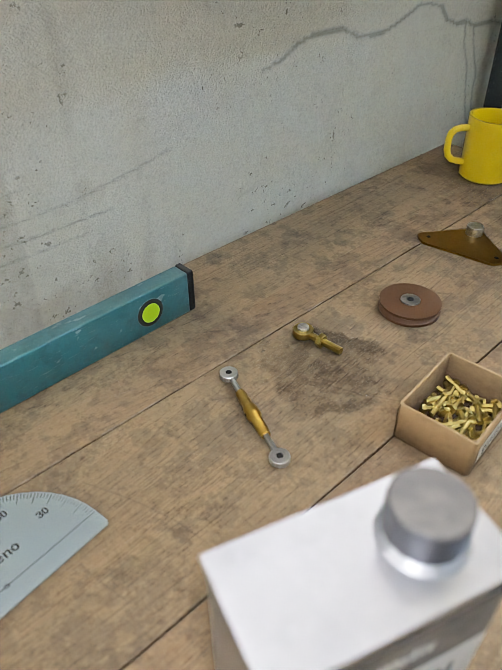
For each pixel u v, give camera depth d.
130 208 0.679
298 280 0.714
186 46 0.633
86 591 0.409
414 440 0.502
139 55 0.600
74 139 0.593
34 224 0.605
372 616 0.213
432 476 0.235
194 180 0.726
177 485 0.479
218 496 0.471
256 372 0.585
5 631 0.387
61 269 0.652
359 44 0.821
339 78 0.825
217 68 0.674
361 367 0.590
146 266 0.736
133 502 0.467
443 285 0.703
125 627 0.389
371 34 0.829
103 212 0.656
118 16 0.566
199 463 0.497
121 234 0.687
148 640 0.382
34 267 0.627
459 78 1.042
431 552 0.218
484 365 0.590
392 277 0.717
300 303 0.676
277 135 0.791
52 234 0.624
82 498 0.470
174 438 0.519
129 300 0.595
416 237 0.794
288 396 0.559
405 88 0.943
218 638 0.251
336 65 0.808
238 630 0.210
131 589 0.410
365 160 0.957
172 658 0.373
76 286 0.676
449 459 0.485
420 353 0.606
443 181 0.934
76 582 0.414
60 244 0.637
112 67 0.586
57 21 0.529
